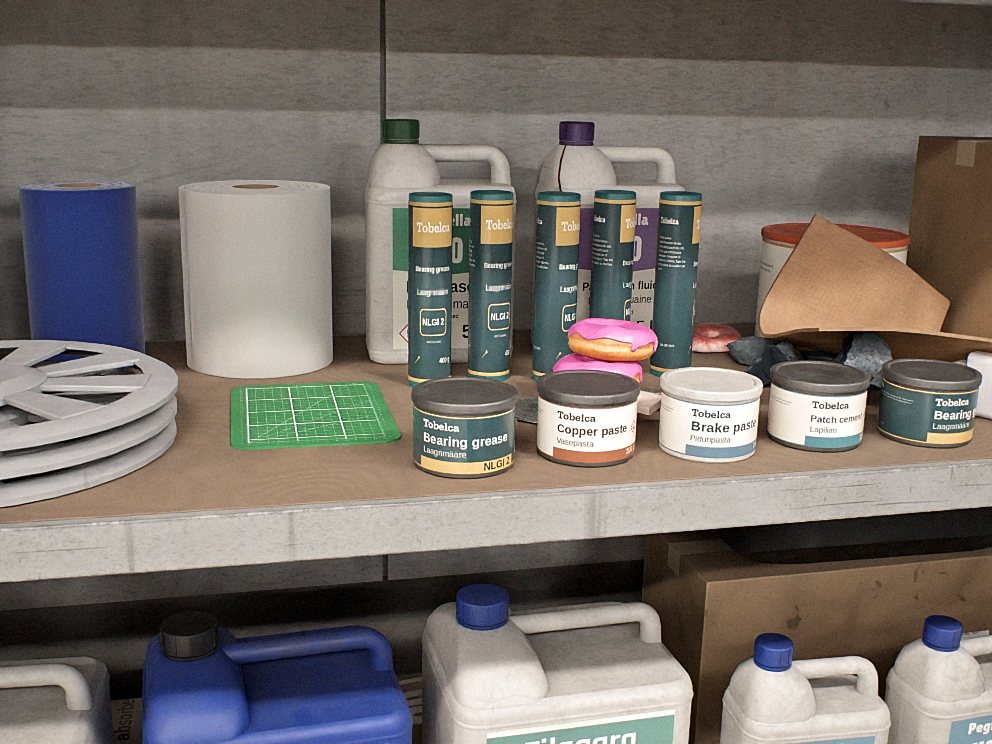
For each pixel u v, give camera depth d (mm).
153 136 1645
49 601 1784
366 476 1089
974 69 1925
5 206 1621
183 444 1169
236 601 1858
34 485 1008
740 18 1805
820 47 1849
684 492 1090
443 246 1354
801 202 1912
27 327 1671
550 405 1127
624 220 1418
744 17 1806
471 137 1754
